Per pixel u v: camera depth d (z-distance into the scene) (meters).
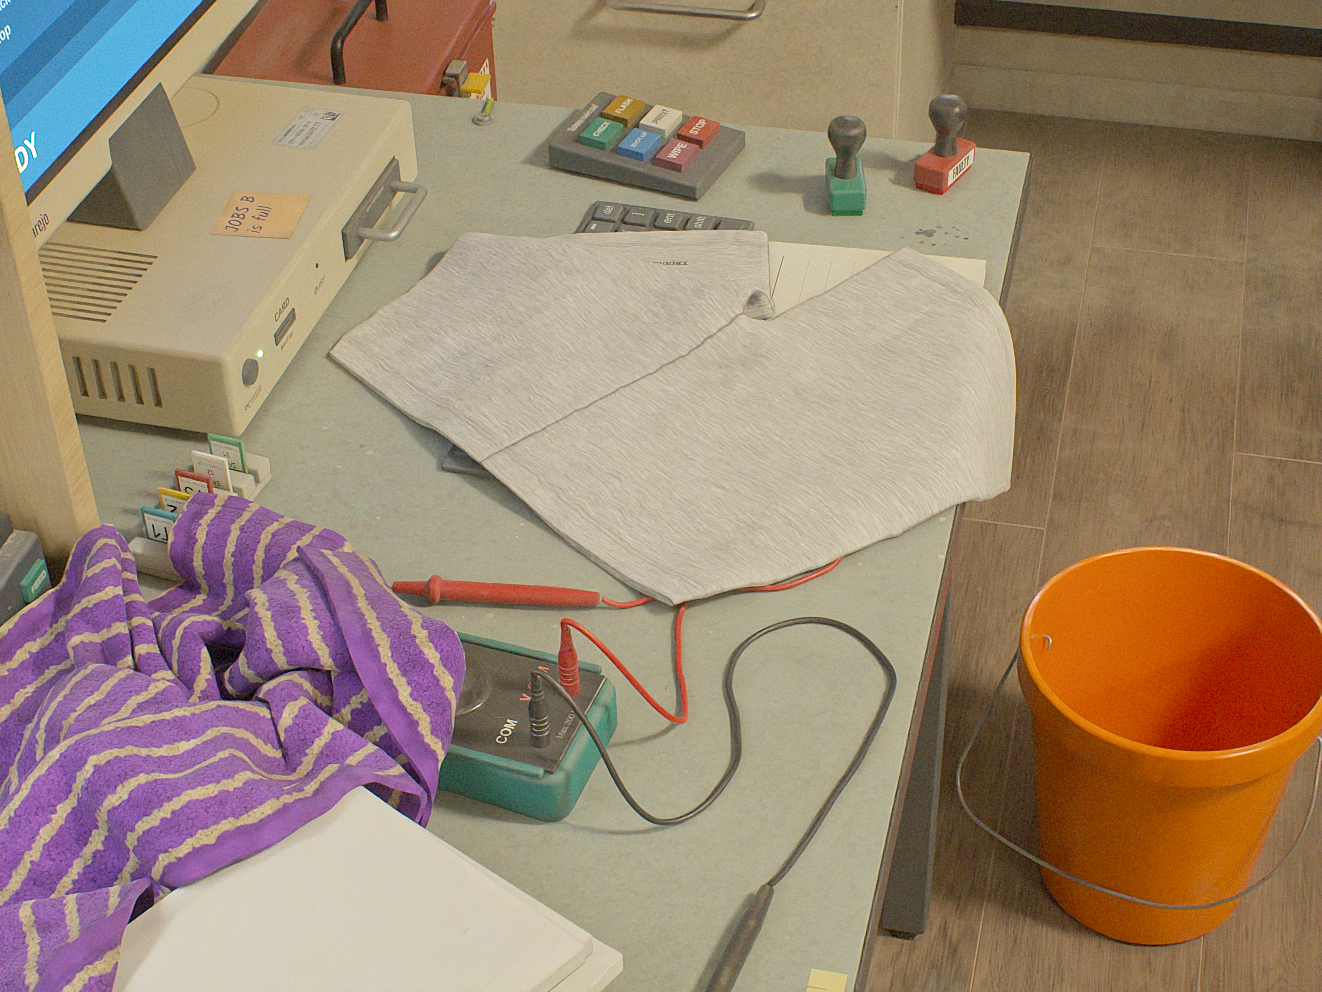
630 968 0.996
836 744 1.101
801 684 1.134
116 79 1.329
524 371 1.323
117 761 0.962
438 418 1.294
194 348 1.264
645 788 1.081
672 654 1.153
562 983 0.943
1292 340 2.696
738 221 1.457
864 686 1.132
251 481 1.251
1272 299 2.764
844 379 1.312
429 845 0.954
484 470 1.267
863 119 2.484
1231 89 3.051
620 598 1.188
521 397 1.304
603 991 0.987
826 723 1.112
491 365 1.330
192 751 0.984
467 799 1.078
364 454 1.289
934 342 1.336
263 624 1.063
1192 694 2.050
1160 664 2.044
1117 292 2.783
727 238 1.432
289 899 0.930
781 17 2.430
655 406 1.296
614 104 1.544
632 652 1.155
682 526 1.223
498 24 2.516
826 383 1.309
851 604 1.180
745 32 2.451
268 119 1.463
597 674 1.095
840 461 1.255
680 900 1.026
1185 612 2.009
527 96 2.565
